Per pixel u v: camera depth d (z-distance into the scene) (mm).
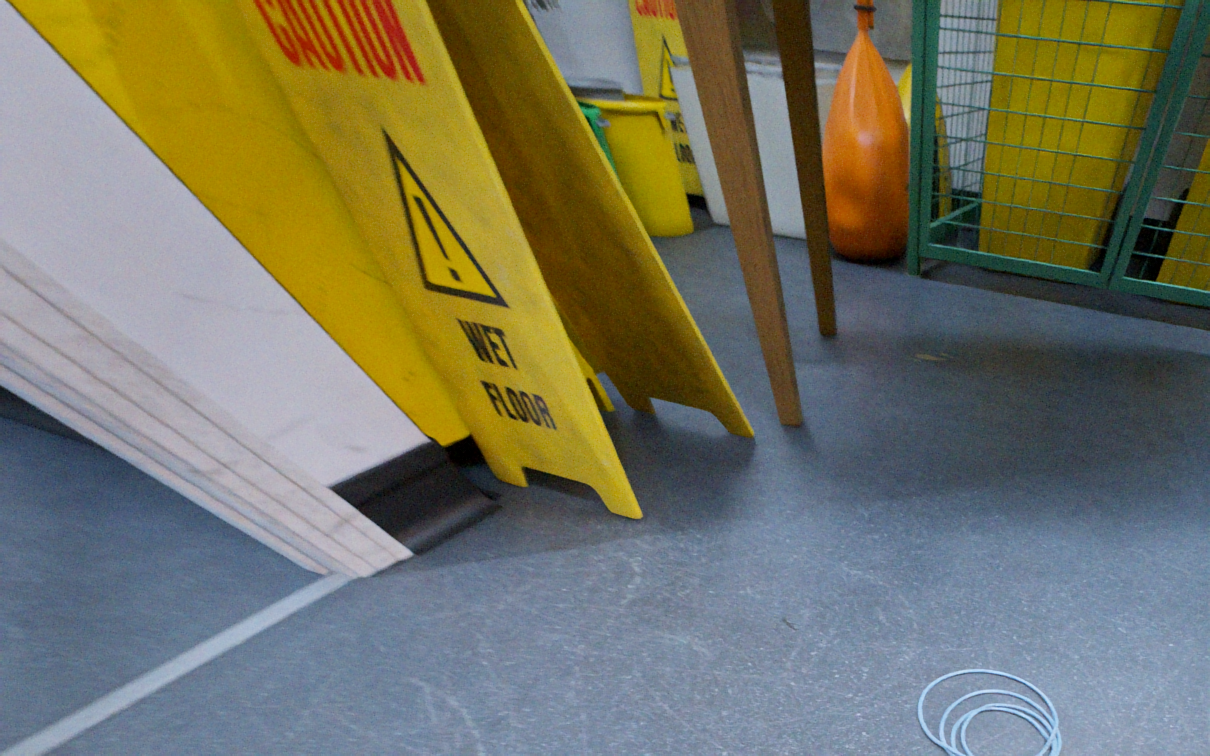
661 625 584
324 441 527
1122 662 591
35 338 366
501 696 514
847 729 515
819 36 1441
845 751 500
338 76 405
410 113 408
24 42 328
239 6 391
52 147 349
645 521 694
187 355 431
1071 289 1406
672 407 885
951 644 592
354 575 596
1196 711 555
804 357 1039
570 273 636
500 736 488
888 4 1348
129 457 449
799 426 872
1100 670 582
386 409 561
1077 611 638
